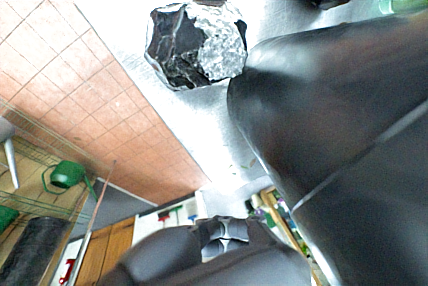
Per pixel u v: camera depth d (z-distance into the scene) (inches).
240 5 5.30
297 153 3.18
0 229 18.17
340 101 2.28
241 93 6.27
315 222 2.65
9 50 20.88
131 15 4.67
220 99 8.67
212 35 2.99
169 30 3.61
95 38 24.61
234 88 7.06
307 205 2.84
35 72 24.78
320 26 6.63
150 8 4.68
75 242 93.32
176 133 9.67
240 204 132.16
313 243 2.88
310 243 3.07
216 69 3.69
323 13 6.15
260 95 4.79
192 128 9.74
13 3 17.21
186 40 3.25
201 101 8.43
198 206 75.80
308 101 2.93
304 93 3.06
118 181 59.49
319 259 2.80
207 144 11.29
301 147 3.05
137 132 44.50
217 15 3.21
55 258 28.90
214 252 3.53
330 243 2.28
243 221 3.57
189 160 61.91
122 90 33.92
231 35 3.14
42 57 23.56
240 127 7.45
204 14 3.18
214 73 3.76
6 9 17.34
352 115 2.06
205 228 3.55
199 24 3.19
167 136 49.25
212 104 8.79
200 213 72.18
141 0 4.43
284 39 4.76
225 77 4.01
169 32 3.60
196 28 3.09
